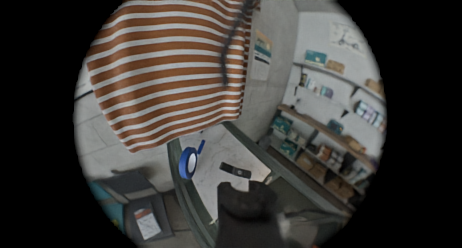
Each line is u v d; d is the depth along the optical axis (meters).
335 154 0.637
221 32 0.152
